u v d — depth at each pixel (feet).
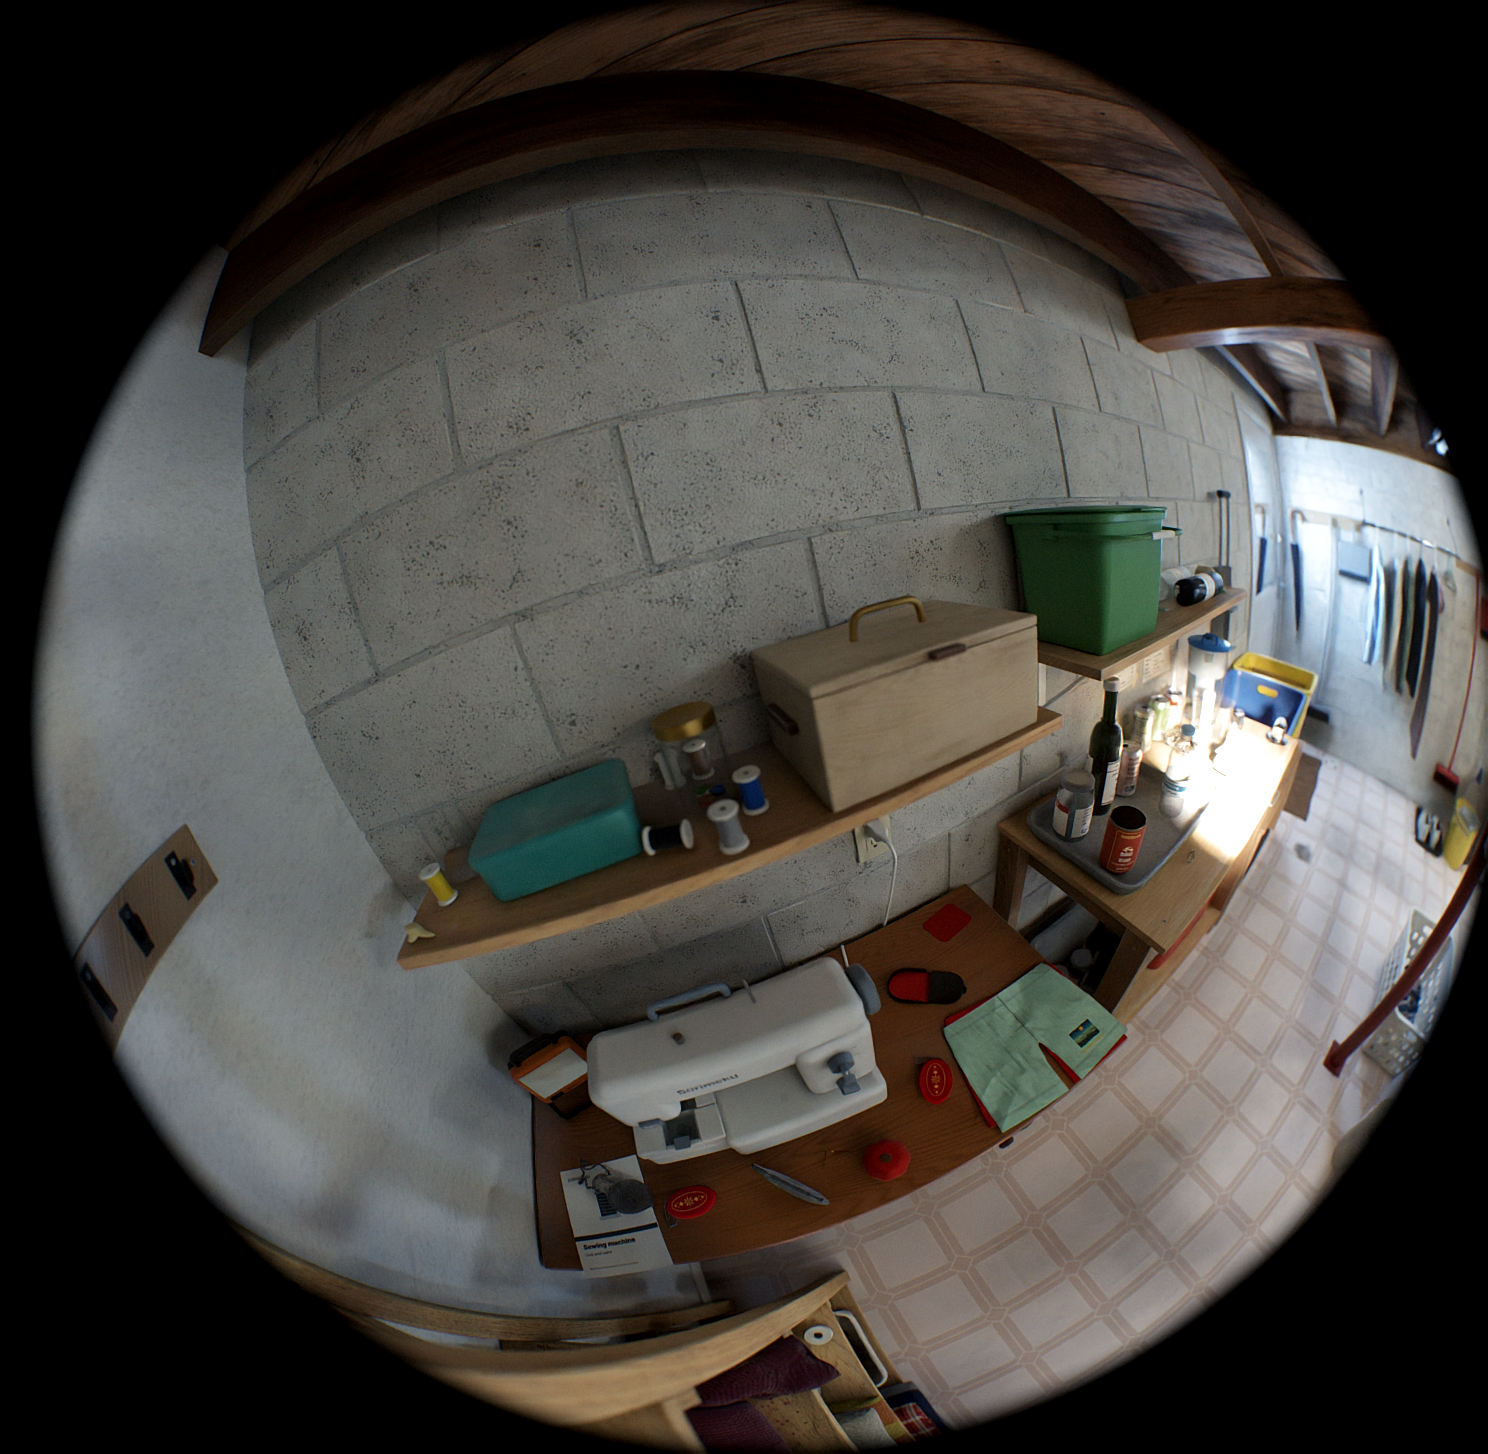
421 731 1.561
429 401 1.134
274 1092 0.410
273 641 1.155
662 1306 1.079
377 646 1.388
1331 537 2.845
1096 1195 1.501
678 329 1.340
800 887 2.454
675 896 1.305
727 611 1.824
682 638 1.805
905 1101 1.609
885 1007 2.169
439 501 1.304
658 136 0.589
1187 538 2.754
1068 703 2.706
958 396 1.765
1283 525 4.015
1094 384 1.963
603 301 1.198
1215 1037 2.157
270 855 0.924
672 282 1.251
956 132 0.670
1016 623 1.419
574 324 1.207
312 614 1.223
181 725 0.569
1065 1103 2.532
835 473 1.755
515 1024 2.189
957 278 1.503
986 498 2.003
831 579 1.910
